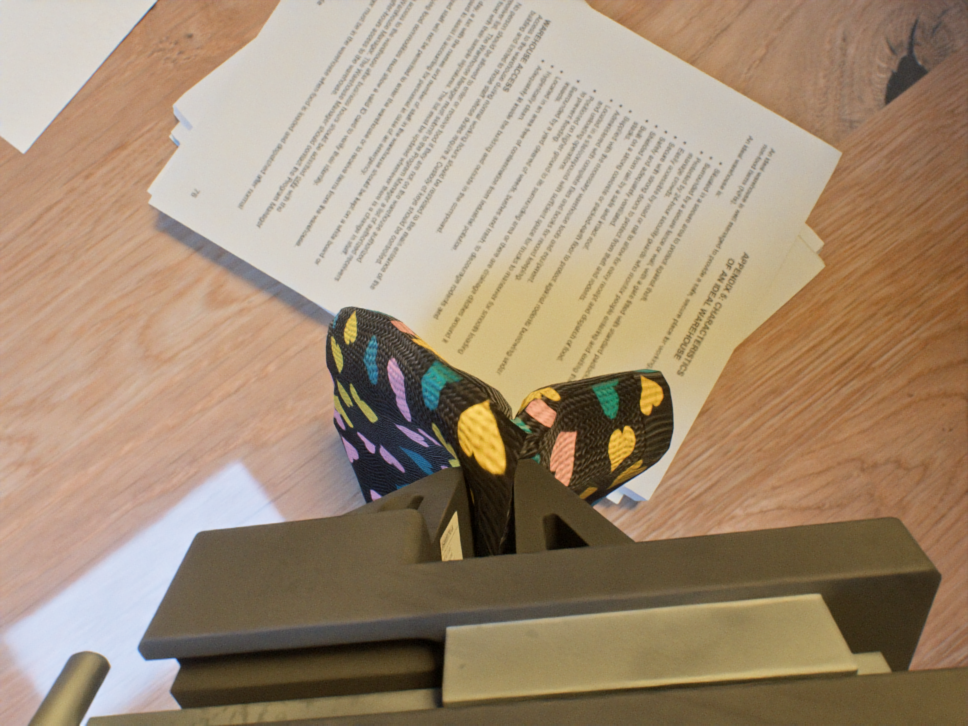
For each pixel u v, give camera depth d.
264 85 0.321
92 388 0.327
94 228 0.334
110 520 0.322
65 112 0.339
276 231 0.314
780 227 0.321
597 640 0.064
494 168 0.320
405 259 0.315
